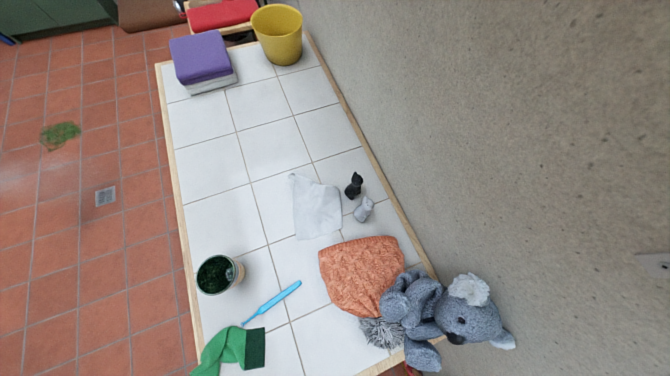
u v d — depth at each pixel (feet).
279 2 4.115
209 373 1.515
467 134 1.054
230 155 2.169
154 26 6.321
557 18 0.618
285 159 2.177
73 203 4.421
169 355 3.567
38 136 4.950
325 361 1.581
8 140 4.883
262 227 1.920
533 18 0.668
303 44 2.803
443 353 2.368
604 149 0.620
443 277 1.776
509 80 0.793
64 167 4.699
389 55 1.426
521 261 1.013
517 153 0.857
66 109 5.249
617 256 0.675
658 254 0.580
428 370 1.326
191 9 2.808
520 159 0.854
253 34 6.009
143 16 6.150
